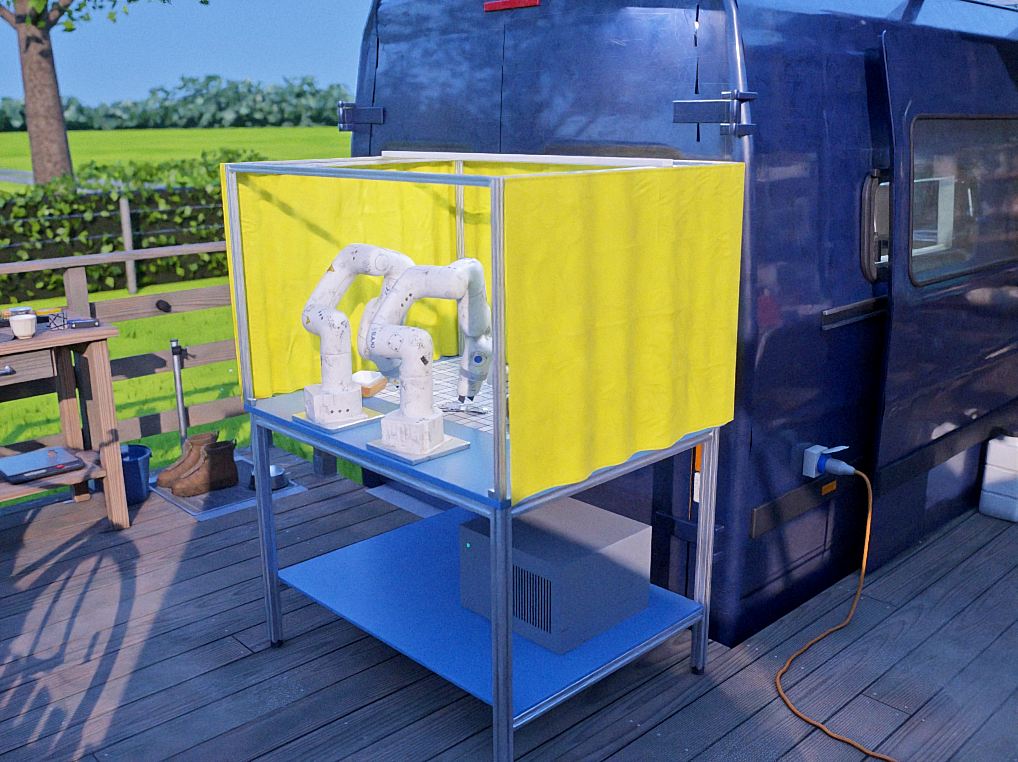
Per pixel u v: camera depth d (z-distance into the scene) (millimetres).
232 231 2622
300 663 2865
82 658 2890
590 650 2491
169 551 3616
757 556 3028
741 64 2638
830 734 2498
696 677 2781
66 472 3706
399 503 4056
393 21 3672
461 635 2568
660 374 2313
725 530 2943
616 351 2179
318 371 2963
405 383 2304
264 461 2804
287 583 2874
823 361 3075
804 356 2986
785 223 2812
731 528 2931
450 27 3450
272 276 2778
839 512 3362
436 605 2728
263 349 2785
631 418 2286
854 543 3511
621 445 2254
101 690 2727
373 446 2359
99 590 3315
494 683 2194
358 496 4139
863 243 3131
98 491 4207
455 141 3493
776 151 2741
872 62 3118
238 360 2745
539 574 2464
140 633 3034
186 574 3432
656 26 2809
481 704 2660
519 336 1961
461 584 2705
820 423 3136
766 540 3047
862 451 3393
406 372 2295
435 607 2717
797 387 2993
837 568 3458
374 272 2550
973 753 2425
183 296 4409
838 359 3141
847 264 3098
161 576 3417
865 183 3101
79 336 3525
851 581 3347
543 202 1937
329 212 2858
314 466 4393
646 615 2664
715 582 3008
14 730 2542
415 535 3188
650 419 2337
